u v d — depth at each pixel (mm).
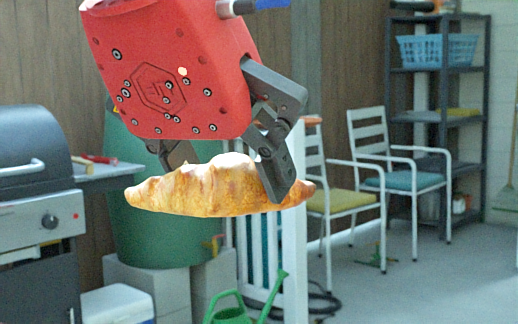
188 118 404
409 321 3034
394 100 4798
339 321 3059
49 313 2088
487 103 4574
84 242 3054
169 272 2707
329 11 4164
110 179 2282
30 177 2014
